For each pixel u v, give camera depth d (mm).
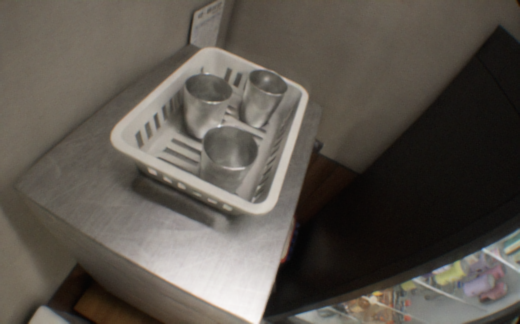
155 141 385
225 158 377
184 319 481
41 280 550
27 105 337
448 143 712
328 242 1247
